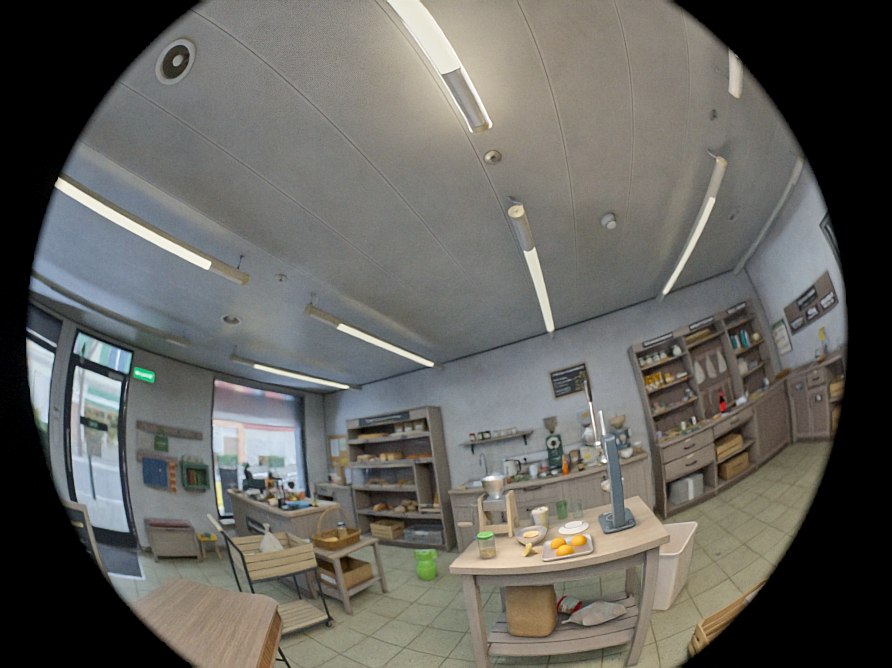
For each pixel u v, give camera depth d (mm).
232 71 384
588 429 2479
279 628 468
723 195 1000
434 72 619
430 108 764
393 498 3498
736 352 1794
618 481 823
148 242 864
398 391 4018
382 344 2399
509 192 1211
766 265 1425
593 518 980
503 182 1148
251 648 238
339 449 4219
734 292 2020
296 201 1056
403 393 3968
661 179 1035
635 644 316
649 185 1097
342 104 683
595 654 454
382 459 3460
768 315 1584
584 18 325
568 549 720
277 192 975
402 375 4066
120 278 943
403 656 767
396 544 2924
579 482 2084
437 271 1793
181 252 887
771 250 1239
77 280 632
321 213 1166
